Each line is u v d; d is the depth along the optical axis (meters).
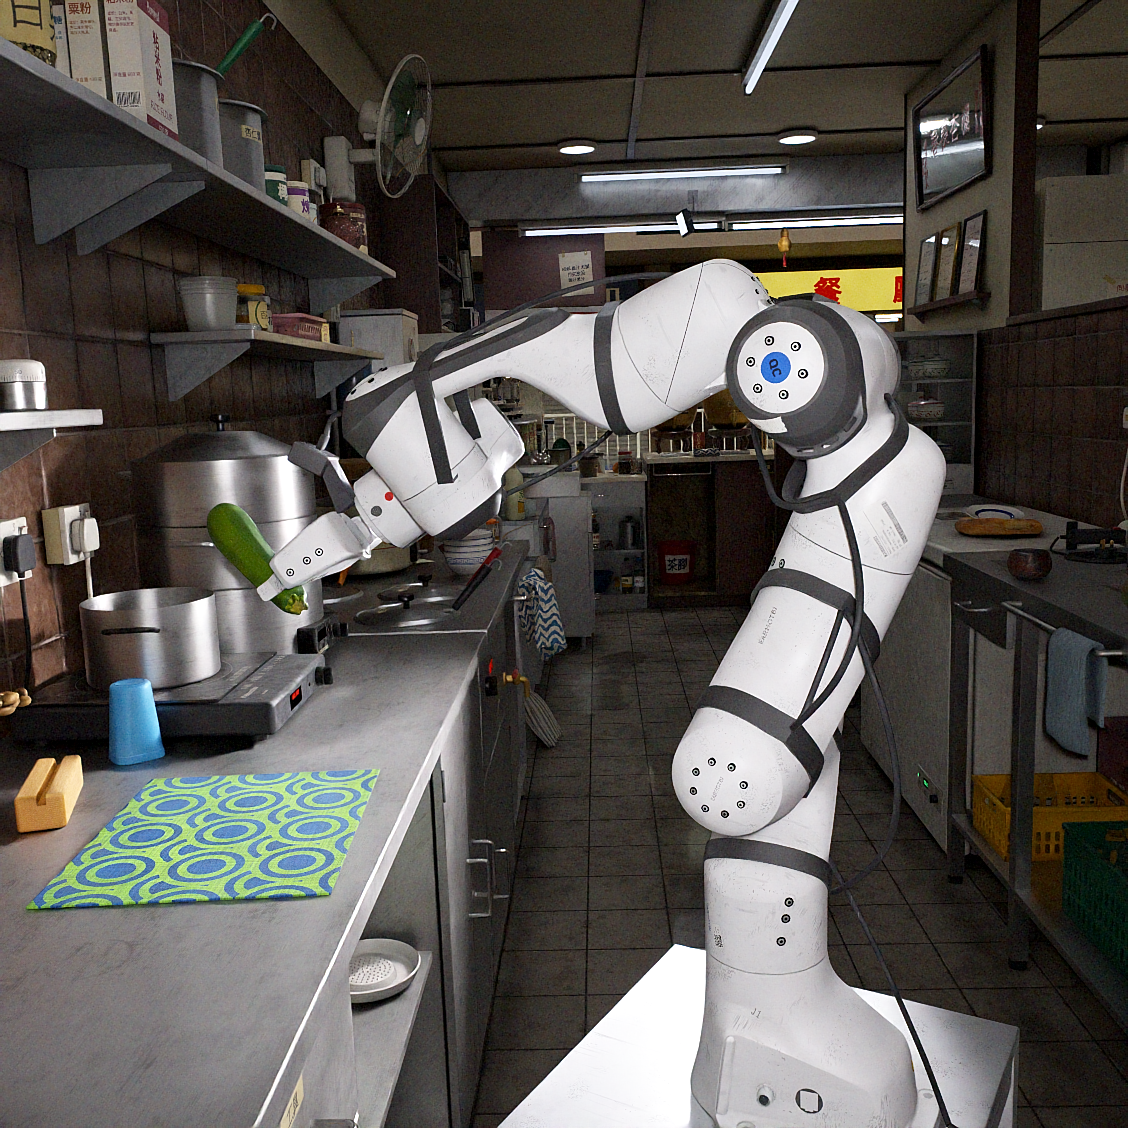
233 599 1.817
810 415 0.836
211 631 1.610
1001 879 2.500
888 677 3.506
